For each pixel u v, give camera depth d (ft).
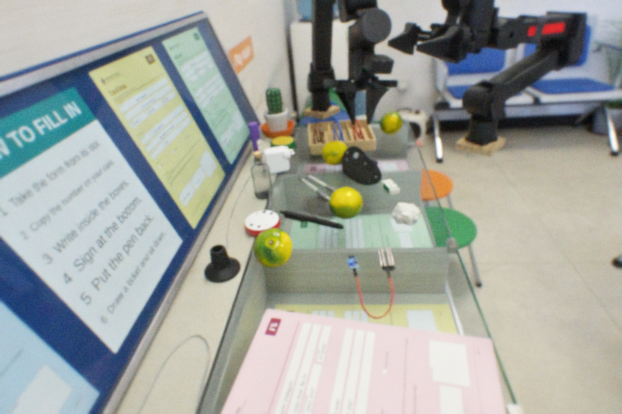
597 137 9.445
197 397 1.465
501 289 5.508
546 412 4.005
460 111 10.278
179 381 1.530
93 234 1.592
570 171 8.166
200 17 3.225
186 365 1.591
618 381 4.219
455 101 8.376
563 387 4.215
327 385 1.460
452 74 9.495
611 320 4.902
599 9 8.819
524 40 2.731
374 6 2.590
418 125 10.010
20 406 1.155
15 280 1.253
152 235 1.925
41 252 1.361
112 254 1.654
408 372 1.478
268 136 3.659
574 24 2.903
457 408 1.345
